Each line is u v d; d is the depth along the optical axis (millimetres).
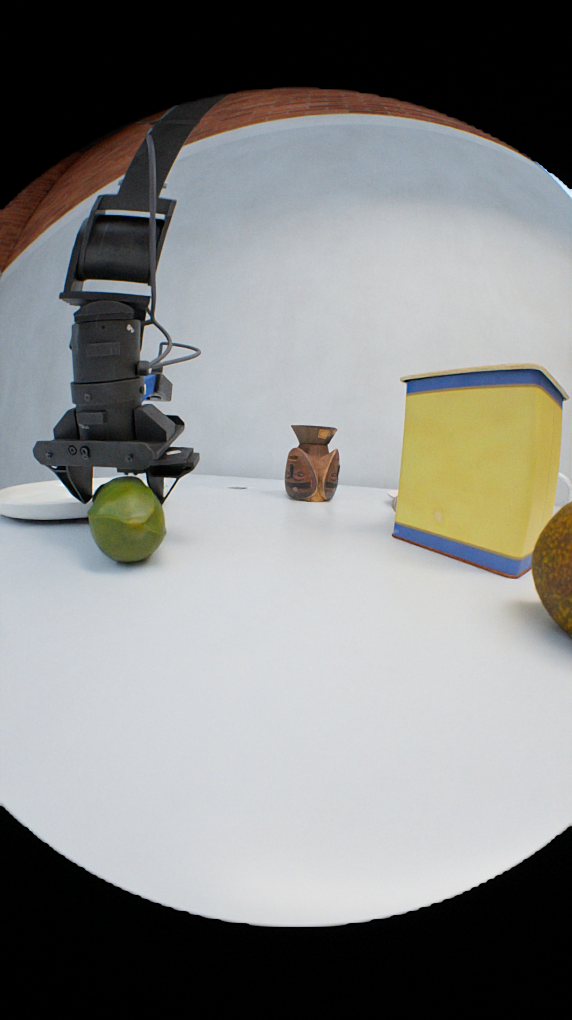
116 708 80
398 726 83
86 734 65
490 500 224
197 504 449
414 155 610
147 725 76
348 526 364
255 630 140
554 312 642
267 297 894
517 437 199
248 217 850
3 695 64
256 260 878
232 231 877
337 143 672
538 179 417
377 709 92
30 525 267
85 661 99
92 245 131
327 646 130
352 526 365
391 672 112
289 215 813
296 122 661
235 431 1002
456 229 675
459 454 247
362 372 860
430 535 280
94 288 1089
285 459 970
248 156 777
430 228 701
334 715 90
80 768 52
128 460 200
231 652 121
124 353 189
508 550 211
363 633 141
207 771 64
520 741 66
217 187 848
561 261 572
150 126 786
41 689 76
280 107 620
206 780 61
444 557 261
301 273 849
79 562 194
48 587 150
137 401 219
